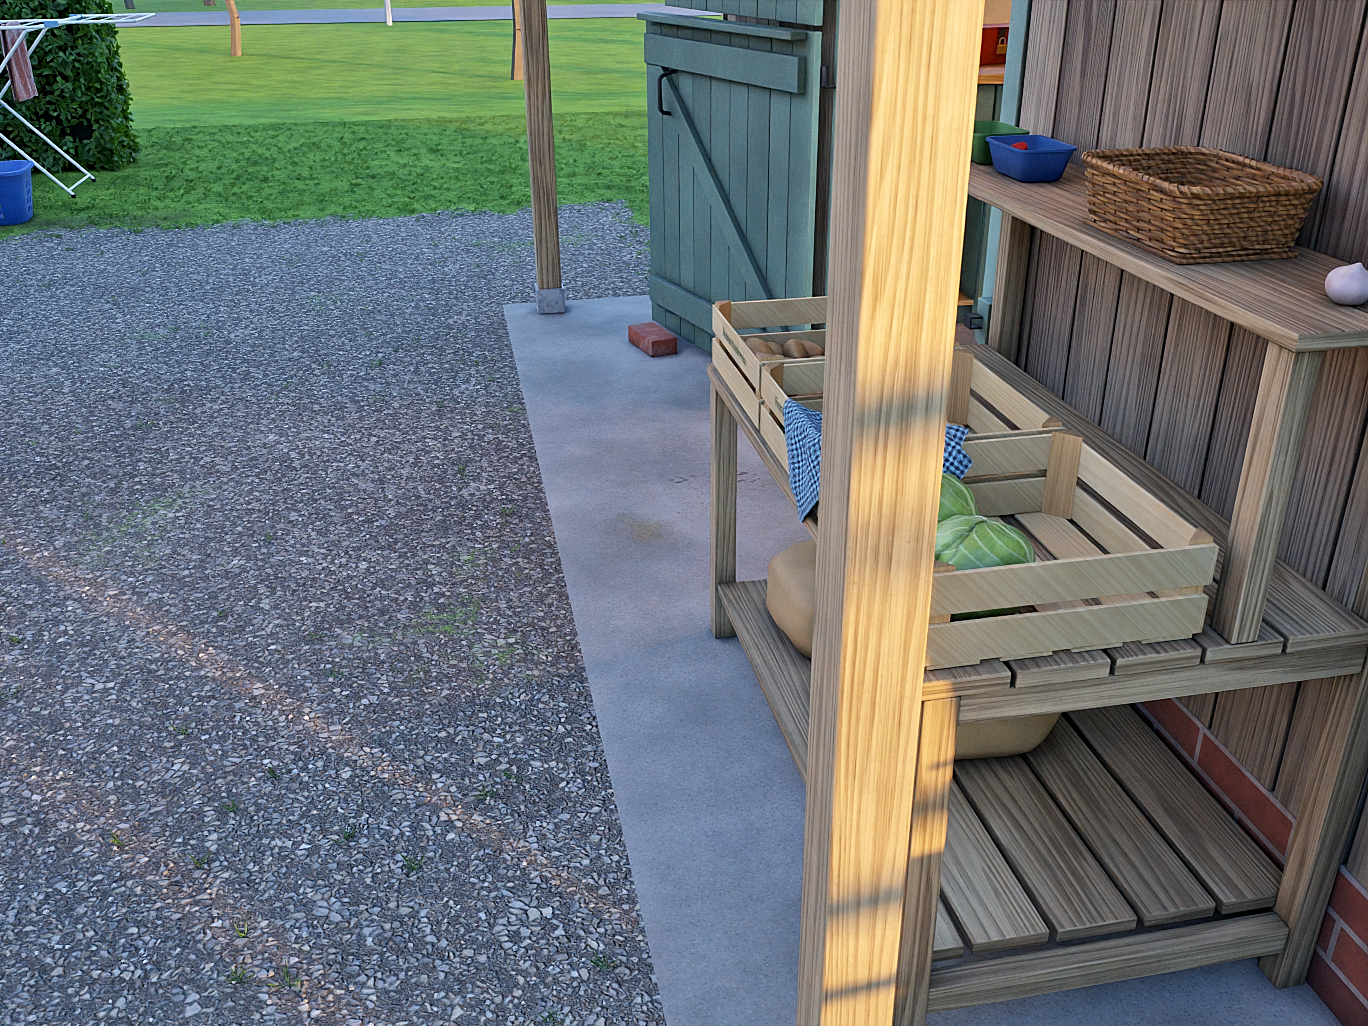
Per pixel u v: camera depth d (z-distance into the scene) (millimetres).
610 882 1917
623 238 5858
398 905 1875
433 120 9486
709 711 2324
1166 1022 1659
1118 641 1405
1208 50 1740
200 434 3631
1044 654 1394
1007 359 2412
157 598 2743
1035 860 1754
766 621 2362
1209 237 1476
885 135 955
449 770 2175
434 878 1928
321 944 1805
